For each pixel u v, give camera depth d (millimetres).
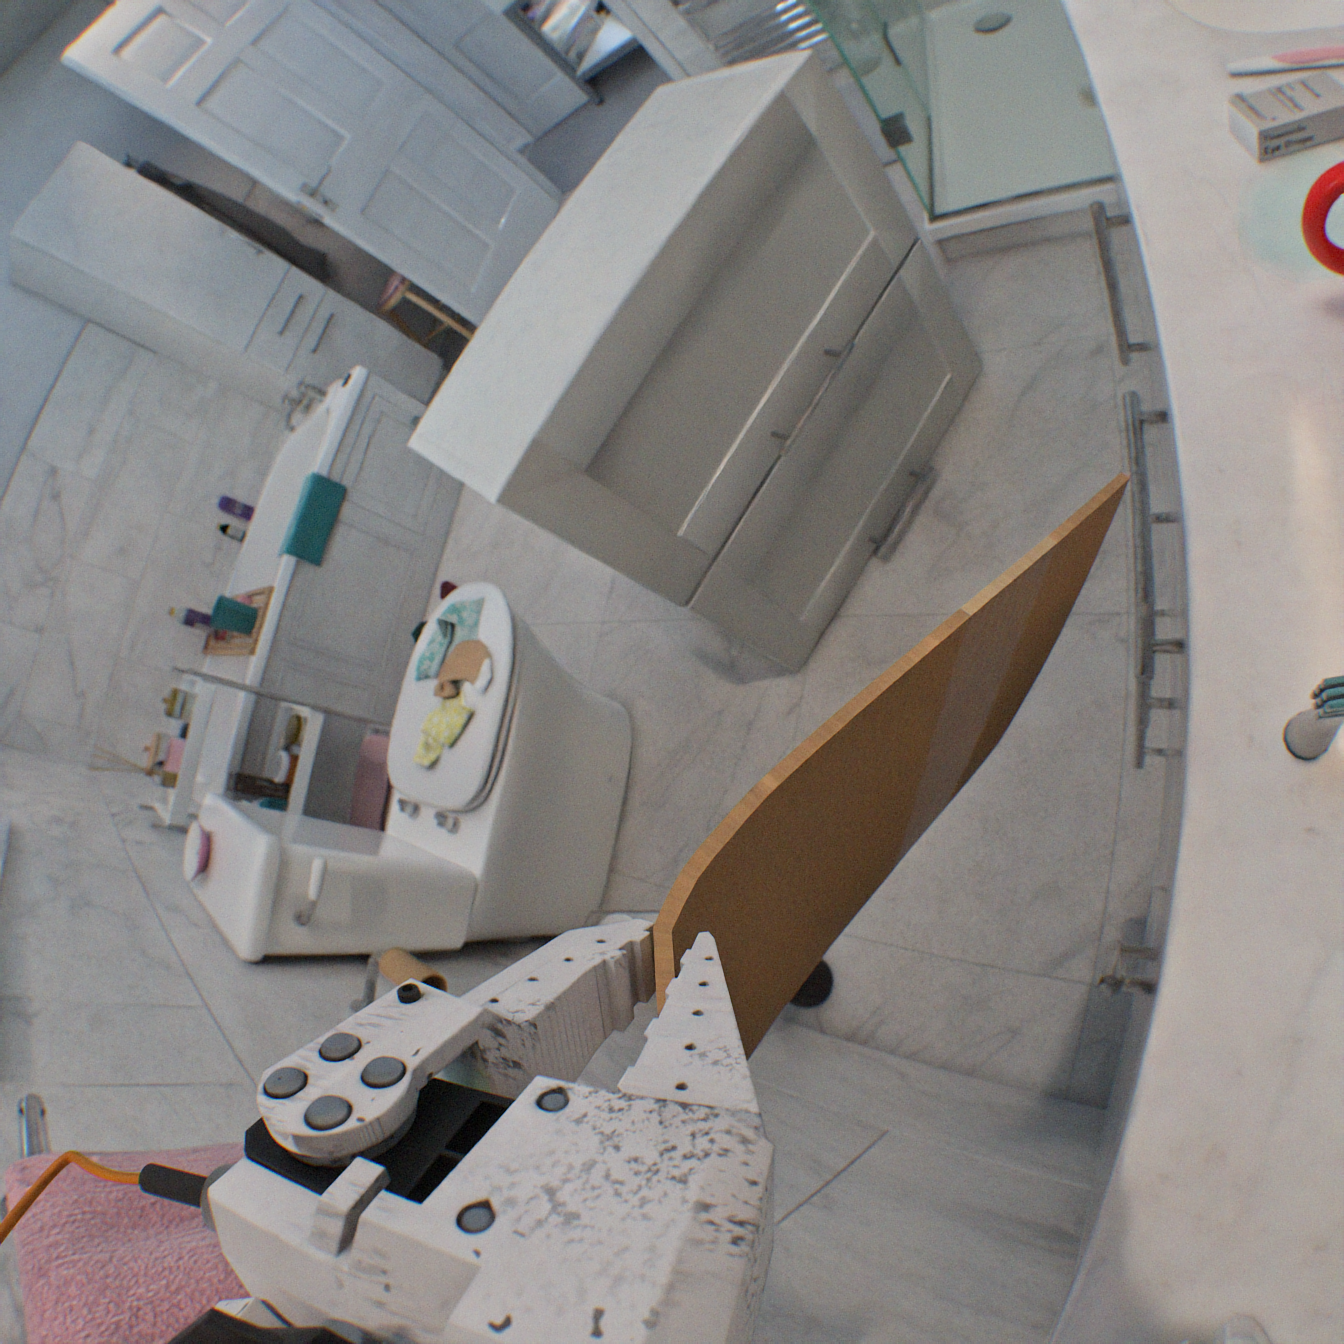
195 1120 418
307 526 1938
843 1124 704
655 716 1518
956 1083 870
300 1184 63
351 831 1184
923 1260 424
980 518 1161
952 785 324
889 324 1002
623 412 804
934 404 1182
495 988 113
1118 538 989
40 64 1397
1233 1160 155
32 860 845
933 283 1017
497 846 1153
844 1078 865
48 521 1801
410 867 1021
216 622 1795
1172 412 243
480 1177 62
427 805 1280
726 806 1337
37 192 1551
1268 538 207
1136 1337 147
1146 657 328
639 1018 1018
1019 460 1137
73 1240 179
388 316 2830
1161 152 262
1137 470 353
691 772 1414
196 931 851
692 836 1367
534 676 1236
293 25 1656
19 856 835
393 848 1125
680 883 140
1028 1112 758
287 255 2344
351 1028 85
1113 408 1037
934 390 1172
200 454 2234
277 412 2470
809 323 910
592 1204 59
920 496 1252
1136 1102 185
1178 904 199
